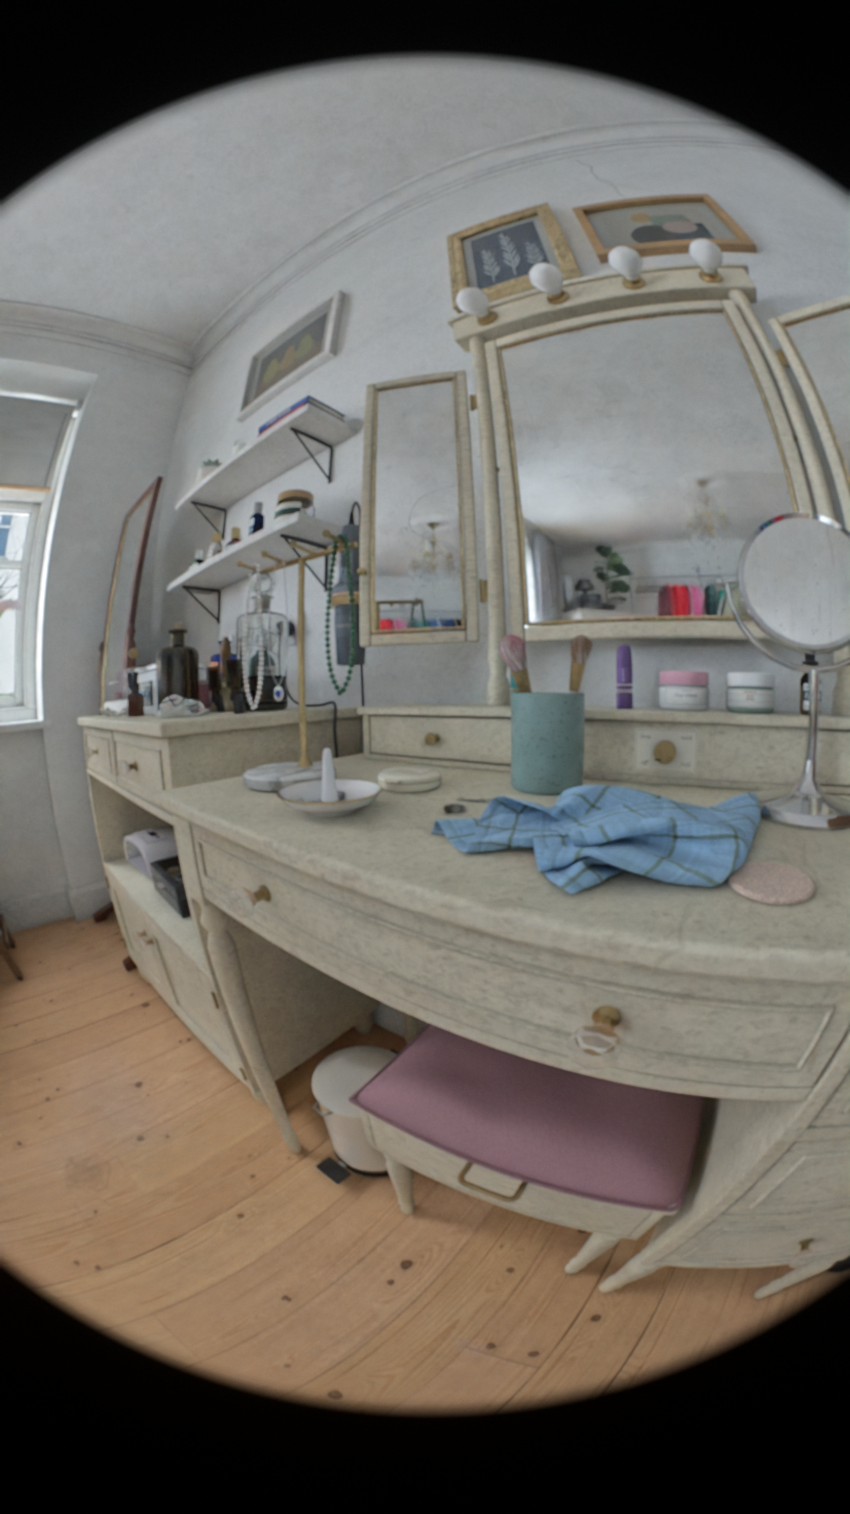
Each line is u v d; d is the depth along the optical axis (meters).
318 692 0.950
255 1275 0.210
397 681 0.822
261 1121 0.586
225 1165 0.447
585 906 0.195
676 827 0.222
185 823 0.433
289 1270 0.238
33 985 0.779
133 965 1.034
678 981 0.166
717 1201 0.126
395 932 0.266
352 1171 0.489
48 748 1.186
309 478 0.920
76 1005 0.778
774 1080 0.128
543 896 0.210
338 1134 0.479
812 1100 0.108
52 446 1.086
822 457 0.352
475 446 0.673
